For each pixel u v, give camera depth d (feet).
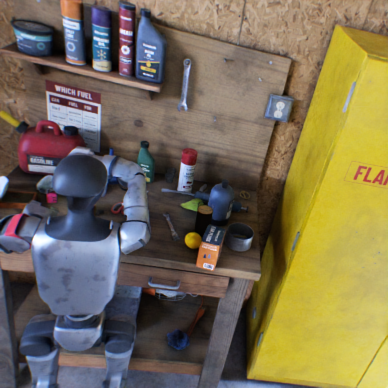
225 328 5.345
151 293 6.672
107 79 4.796
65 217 3.348
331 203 4.543
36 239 3.290
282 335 5.856
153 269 4.611
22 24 4.641
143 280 4.704
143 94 5.350
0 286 4.742
